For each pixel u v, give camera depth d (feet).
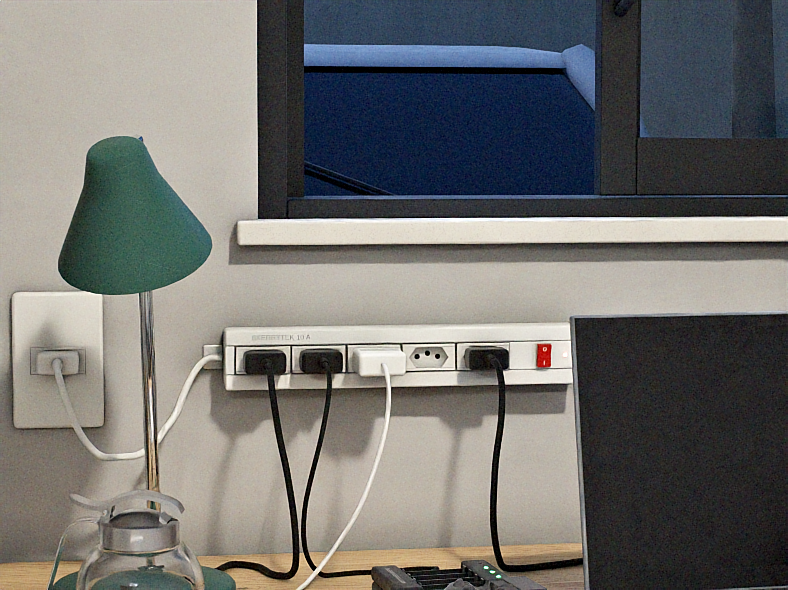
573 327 4.632
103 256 4.537
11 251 5.260
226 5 5.305
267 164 5.460
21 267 5.269
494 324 5.468
